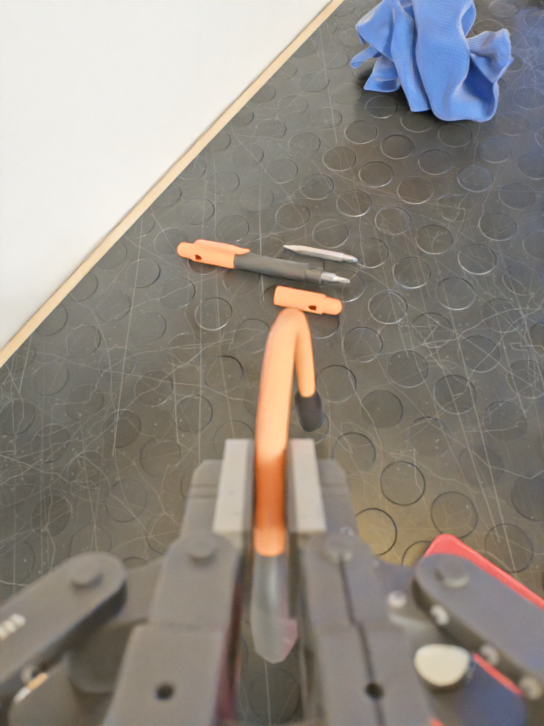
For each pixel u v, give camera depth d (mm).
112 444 328
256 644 161
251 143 423
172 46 377
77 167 360
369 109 427
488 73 379
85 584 87
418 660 90
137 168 408
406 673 68
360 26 402
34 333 367
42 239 365
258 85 454
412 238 371
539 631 80
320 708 74
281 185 402
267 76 458
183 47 386
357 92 436
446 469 303
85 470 323
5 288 359
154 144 411
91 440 330
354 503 300
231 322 356
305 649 100
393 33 392
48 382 350
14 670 73
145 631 74
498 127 407
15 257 354
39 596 86
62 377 351
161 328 359
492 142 401
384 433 315
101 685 90
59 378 351
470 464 303
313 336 346
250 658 273
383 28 397
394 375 330
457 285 352
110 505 312
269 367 136
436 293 351
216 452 320
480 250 362
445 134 408
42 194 347
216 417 329
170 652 71
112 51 338
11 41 282
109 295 374
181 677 67
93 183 379
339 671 68
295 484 116
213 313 360
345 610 83
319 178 401
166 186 416
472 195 382
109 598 86
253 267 362
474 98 397
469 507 294
